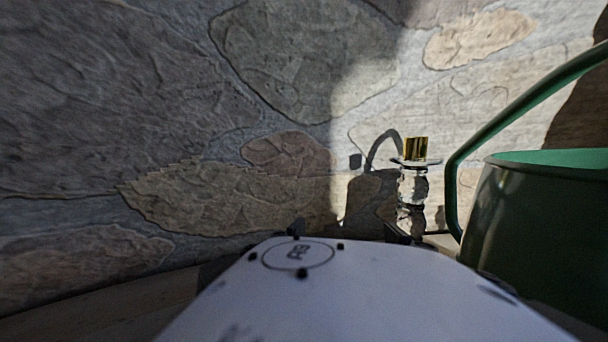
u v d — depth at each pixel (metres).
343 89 0.290
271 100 0.280
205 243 0.319
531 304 0.073
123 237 0.295
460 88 0.318
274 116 0.289
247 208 0.308
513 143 0.359
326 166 0.319
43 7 0.233
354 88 0.292
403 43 0.296
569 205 0.126
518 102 0.196
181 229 0.302
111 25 0.240
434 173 0.355
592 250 0.123
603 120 0.366
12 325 0.266
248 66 0.262
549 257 0.134
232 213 0.305
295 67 0.271
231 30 0.253
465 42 0.306
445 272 0.058
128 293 0.271
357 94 0.295
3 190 0.265
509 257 0.151
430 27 0.294
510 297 0.052
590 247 0.123
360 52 0.281
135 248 0.300
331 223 0.343
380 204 0.355
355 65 0.284
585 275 0.126
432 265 0.061
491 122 0.217
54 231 0.285
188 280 0.274
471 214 0.186
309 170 0.315
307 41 0.268
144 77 0.253
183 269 0.297
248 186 0.306
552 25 0.327
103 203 0.285
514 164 0.146
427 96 0.315
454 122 0.333
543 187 0.134
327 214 0.335
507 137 0.355
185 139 0.274
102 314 0.250
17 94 0.245
